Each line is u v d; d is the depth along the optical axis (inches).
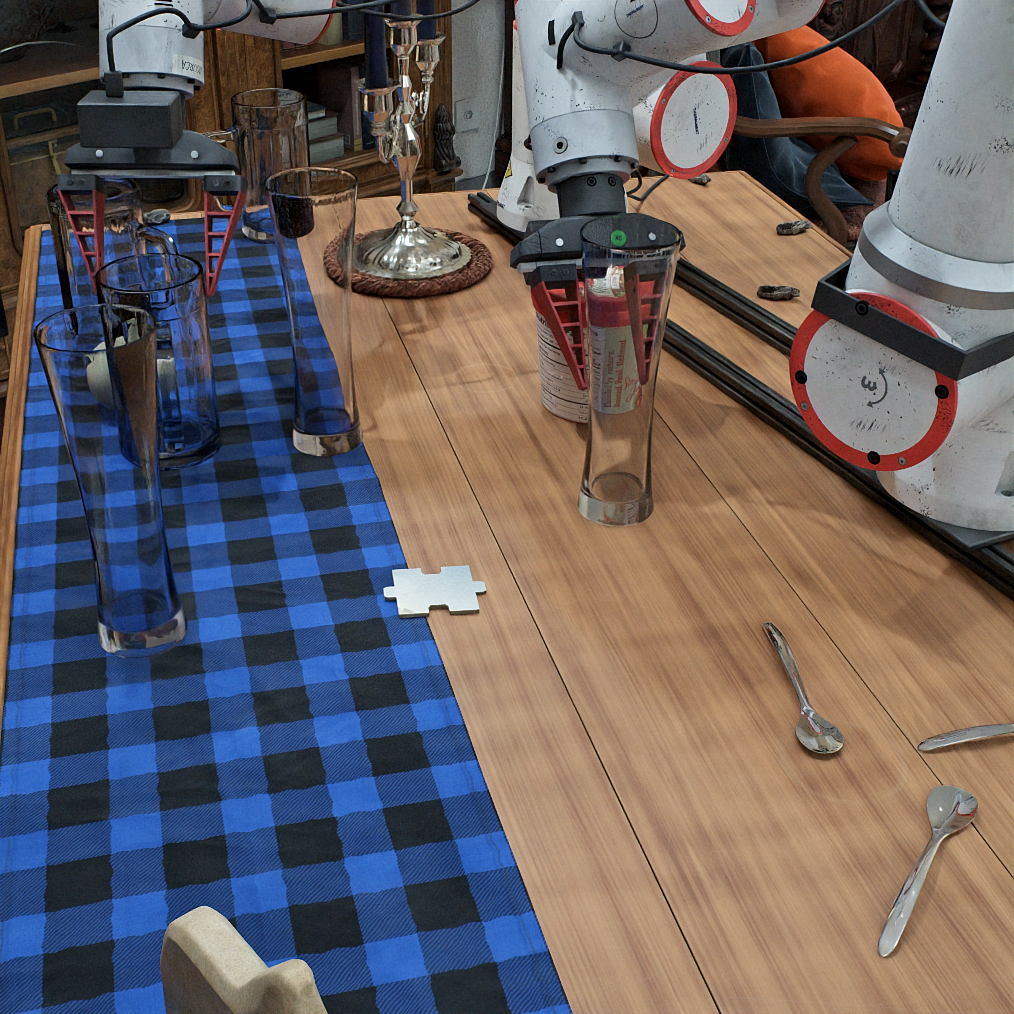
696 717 33.75
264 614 37.21
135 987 26.57
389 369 50.38
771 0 38.90
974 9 29.13
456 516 41.68
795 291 56.13
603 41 38.25
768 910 28.46
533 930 27.92
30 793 31.16
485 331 53.36
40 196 102.81
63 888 28.73
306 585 38.39
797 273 58.90
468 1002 26.38
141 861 29.41
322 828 30.34
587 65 39.15
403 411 47.54
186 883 28.91
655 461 44.69
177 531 40.73
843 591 38.45
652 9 36.70
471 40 147.93
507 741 32.94
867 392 33.86
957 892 28.91
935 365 32.18
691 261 59.96
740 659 35.75
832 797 31.37
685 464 44.54
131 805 30.87
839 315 33.49
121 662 35.34
